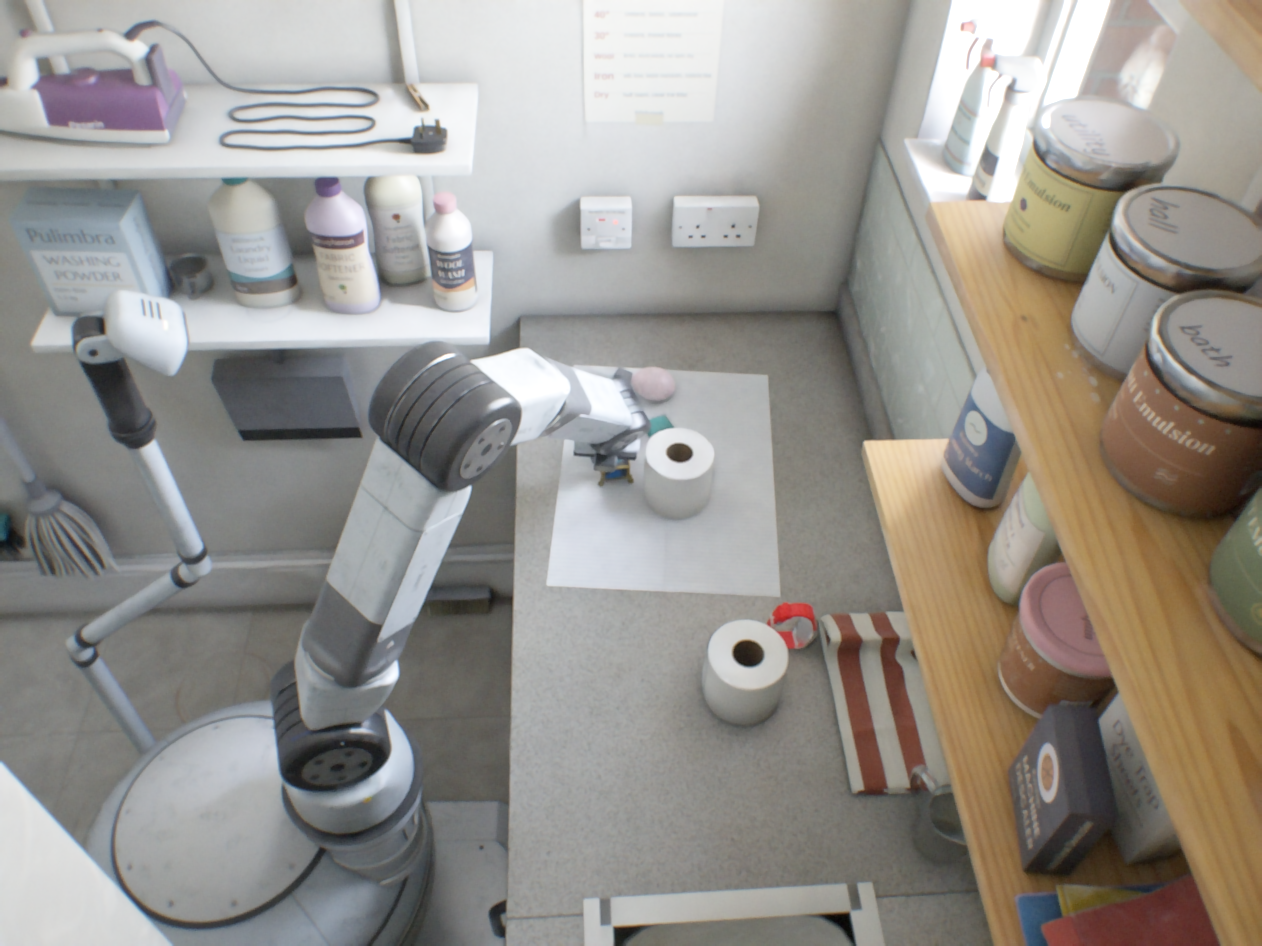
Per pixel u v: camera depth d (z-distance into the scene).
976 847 0.817
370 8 1.534
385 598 1.091
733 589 1.577
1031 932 0.766
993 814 0.835
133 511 2.324
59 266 1.620
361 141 1.495
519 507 1.669
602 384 1.326
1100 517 0.657
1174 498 0.648
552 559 1.602
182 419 2.125
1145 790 0.775
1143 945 0.741
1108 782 0.739
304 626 1.209
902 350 1.647
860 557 1.628
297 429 2.122
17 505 2.283
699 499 1.646
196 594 2.532
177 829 1.436
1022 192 0.807
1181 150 0.893
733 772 1.381
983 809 0.838
